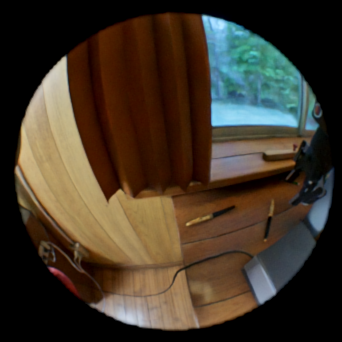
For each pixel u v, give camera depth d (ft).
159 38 0.498
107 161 0.907
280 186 1.271
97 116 0.740
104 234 1.818
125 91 0.670
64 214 1.500
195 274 0.749
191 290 0.654
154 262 2.638
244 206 1.156
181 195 1.346
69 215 1.518
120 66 0.572
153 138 0.786
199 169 1.010
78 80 0.528
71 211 1.477
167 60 0.567
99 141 0.809
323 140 0.397
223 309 0.494
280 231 0.869
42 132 0.863
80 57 0.452
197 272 0.760
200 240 0.970
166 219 1.735
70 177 1.201
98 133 0.785
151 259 2.508
